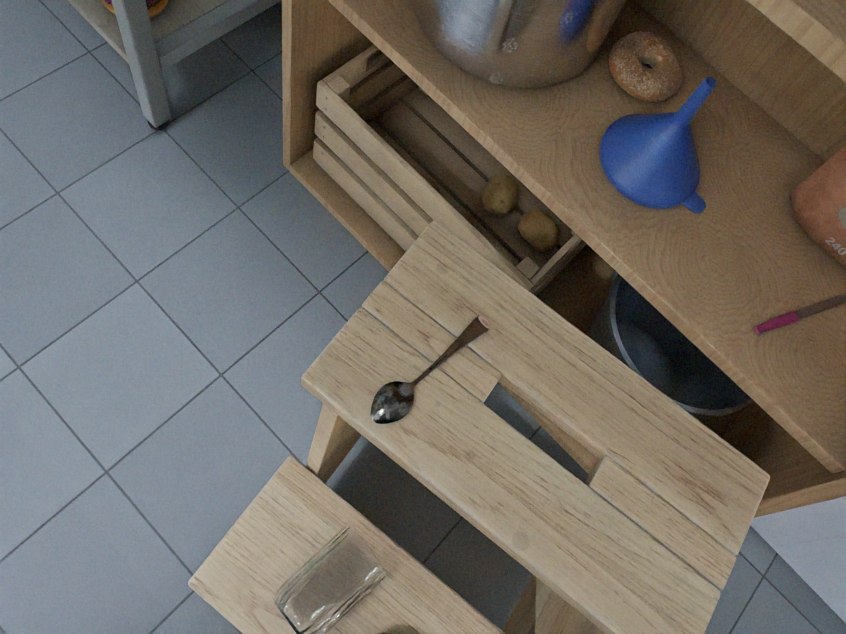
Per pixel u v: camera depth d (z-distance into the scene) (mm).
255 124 1231
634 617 544
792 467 756
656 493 590
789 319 706
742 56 805
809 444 667
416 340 602
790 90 789
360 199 1068
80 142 1152
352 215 1093
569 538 559
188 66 1253
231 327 1075
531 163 728
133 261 1088
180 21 1102
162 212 1130
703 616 554
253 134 1222
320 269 1143
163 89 1121
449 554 1002
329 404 573
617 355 878
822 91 764
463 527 1021
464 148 1171
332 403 568
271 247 1142
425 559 993
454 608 748
